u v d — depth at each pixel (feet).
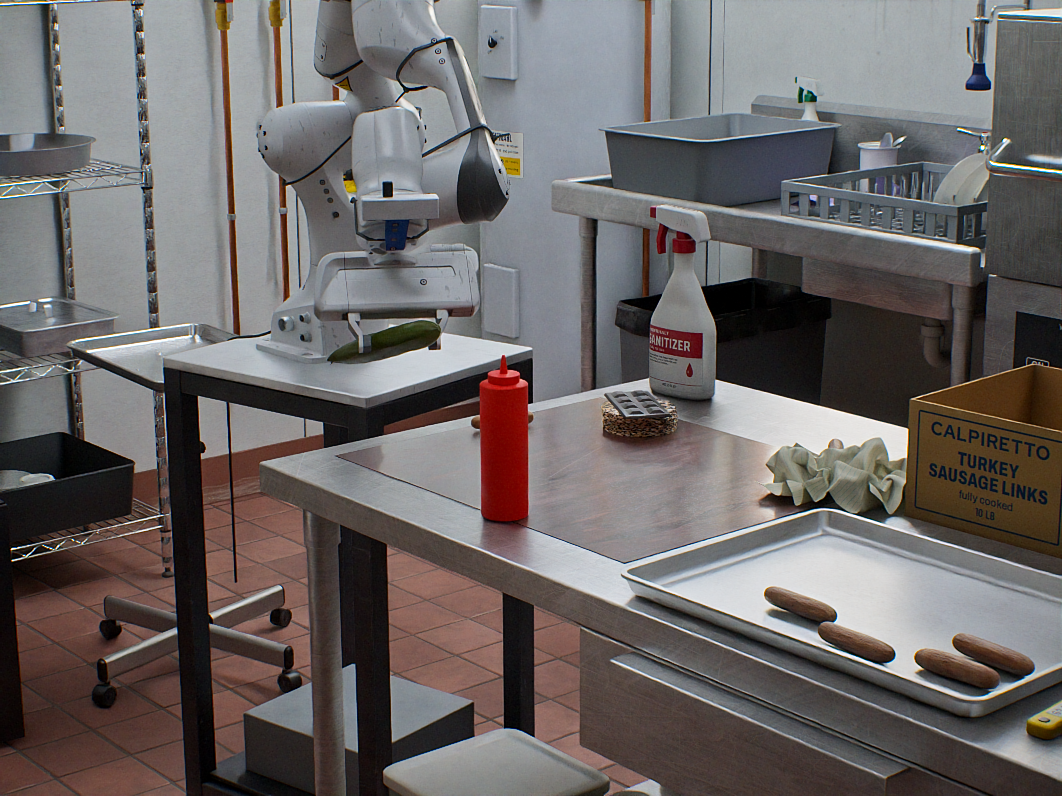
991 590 6.631
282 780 10.306
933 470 7.310
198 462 10.042
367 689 9.468
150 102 16.332
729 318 15.644
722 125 16.844
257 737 10.359
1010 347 12.888
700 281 18.479
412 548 7.429
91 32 15.870
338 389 9.228
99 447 15.785
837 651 5.908
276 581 15.484
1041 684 5.770
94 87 15.979
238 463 17.546
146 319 16.697
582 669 6.771
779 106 17.147
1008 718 5.622
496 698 13.221
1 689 12.368
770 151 15.614
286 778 10.283
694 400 9.157
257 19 16.839
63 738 12.630
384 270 7.801
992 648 5.949
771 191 15.763
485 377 9.780
